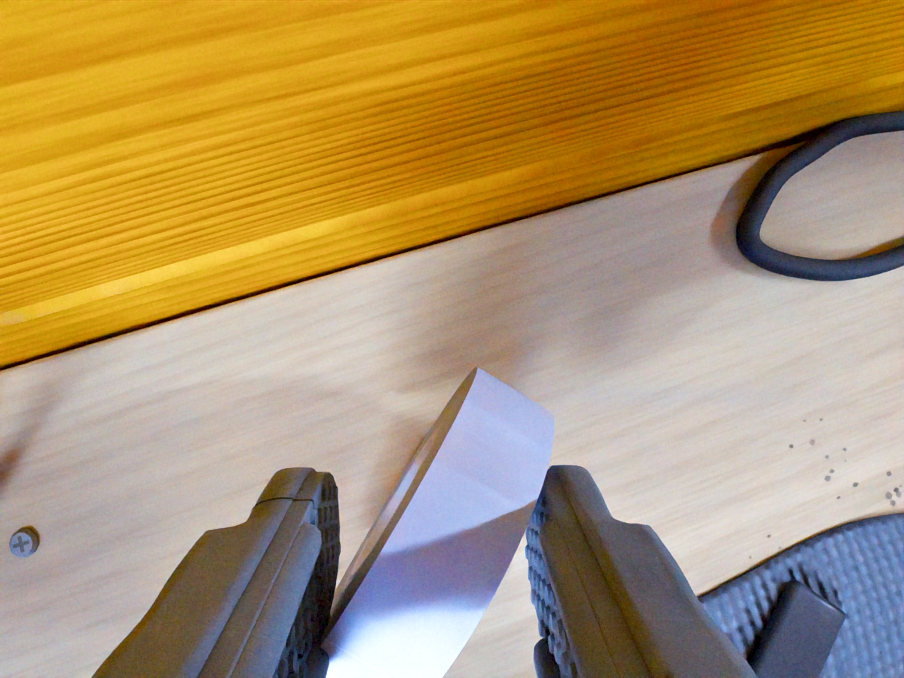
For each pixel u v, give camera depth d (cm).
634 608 6.2
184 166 8.5
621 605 6.2
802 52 11.6
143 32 5.7
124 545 14.4
